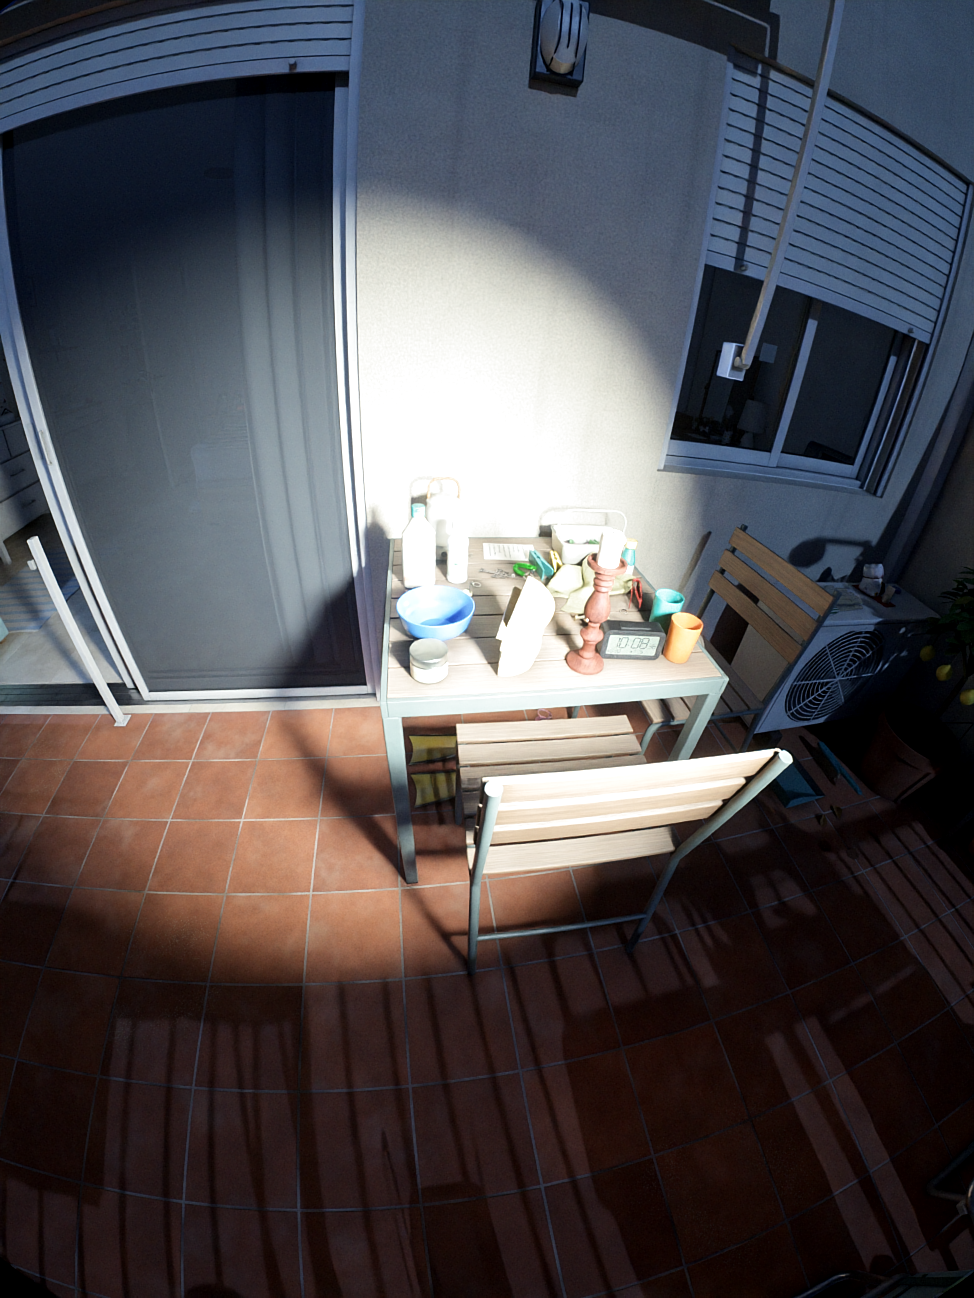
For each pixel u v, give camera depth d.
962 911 1.095
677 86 0.749
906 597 1.592
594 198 0.916
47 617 2.044
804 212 0.970
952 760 1.327
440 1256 0.519
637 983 1.015
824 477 1.608
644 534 1.521
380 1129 0.718
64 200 0.713
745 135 0.841
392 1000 0.953
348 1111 0.740
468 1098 0.788
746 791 0.661
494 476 1.326
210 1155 0.608
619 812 0.674
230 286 0.959
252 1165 0.613
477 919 0.881
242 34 0.569
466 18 0.622
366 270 0.952
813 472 1.621
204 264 0.911
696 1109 0.762
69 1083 0.634
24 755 1.352
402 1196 0.611
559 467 1.339
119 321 0.935
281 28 0.581
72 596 2.244
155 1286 0.349
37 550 1.117
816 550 1.682
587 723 1.147
